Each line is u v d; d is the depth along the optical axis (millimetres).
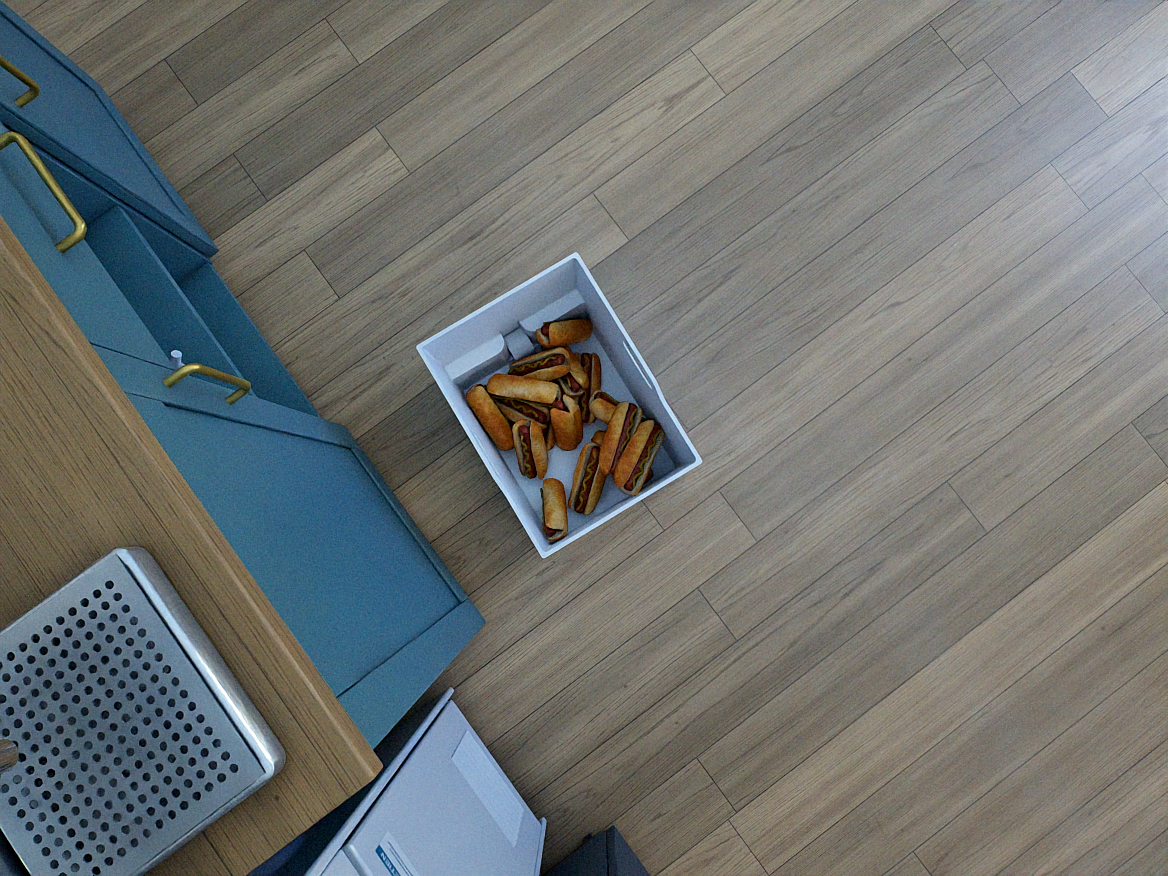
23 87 1082
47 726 615
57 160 1070
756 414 1555
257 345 1466
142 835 607
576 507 1499
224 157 1607
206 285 1477
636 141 1605
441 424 1557
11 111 962
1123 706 1502
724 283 1578
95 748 613
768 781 1494
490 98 1615
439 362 1398
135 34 1632
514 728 1505
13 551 664
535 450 1450
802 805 1489
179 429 770
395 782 1008
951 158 1598
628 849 1372
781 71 1616
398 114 1613
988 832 1483
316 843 854
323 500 1057
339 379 1566
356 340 1573
